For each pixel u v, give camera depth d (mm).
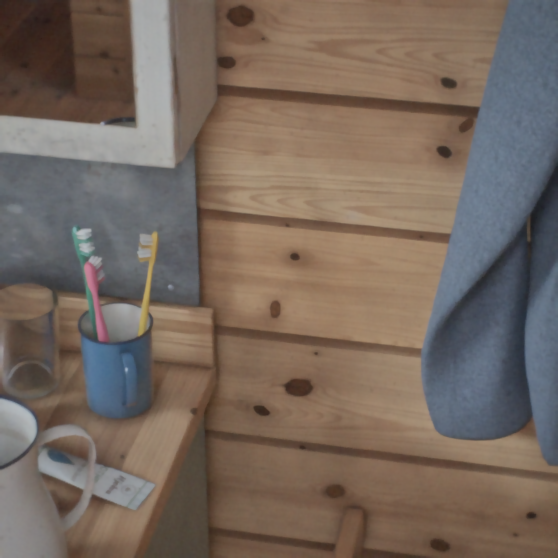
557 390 1486
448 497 1759
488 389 1587
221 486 1818
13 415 1340
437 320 1521
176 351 1695
